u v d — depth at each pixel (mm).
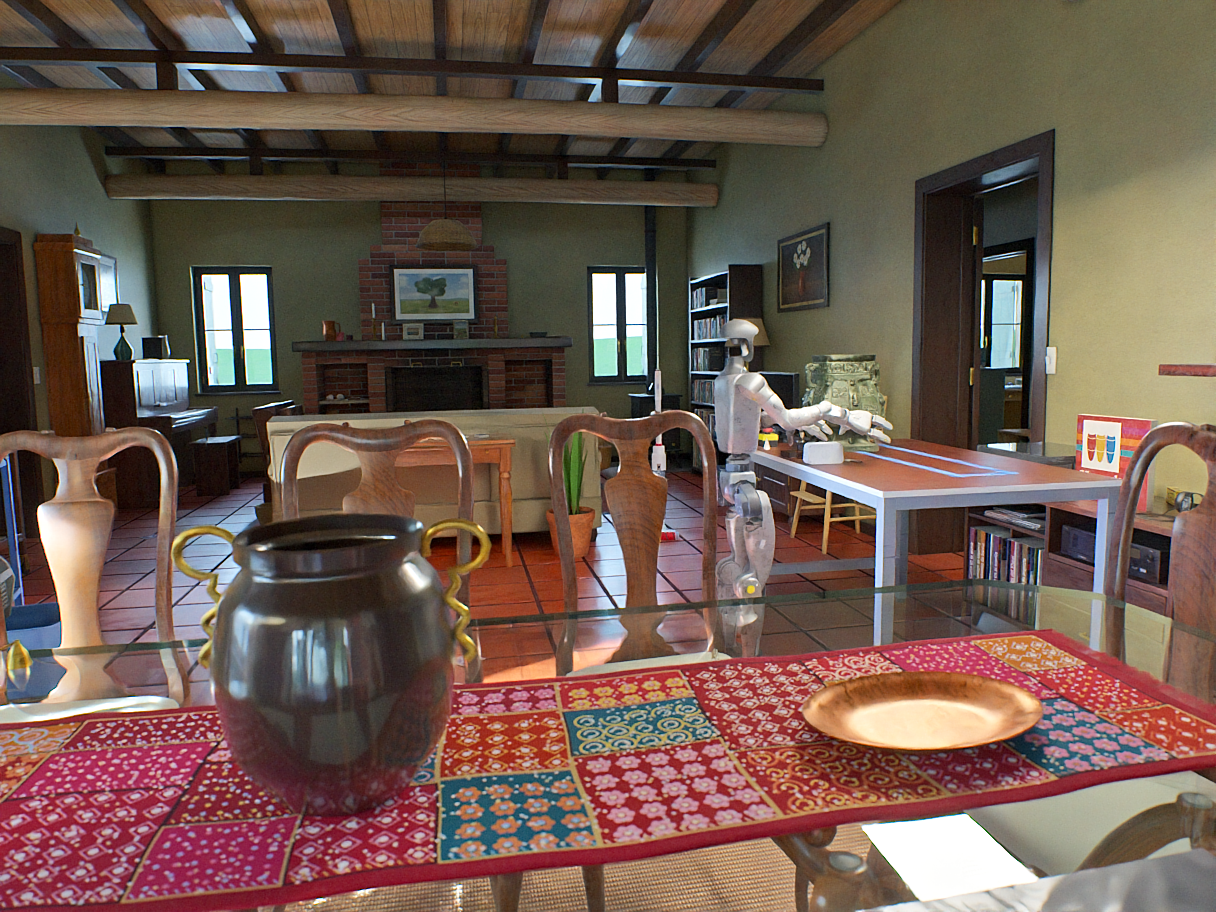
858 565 3814
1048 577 3008
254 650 729
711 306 7378
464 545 1757
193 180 7089
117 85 5456
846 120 5394
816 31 4824
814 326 6014
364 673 737
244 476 8460
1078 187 3417
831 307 5732
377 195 7429
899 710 993
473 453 4574
